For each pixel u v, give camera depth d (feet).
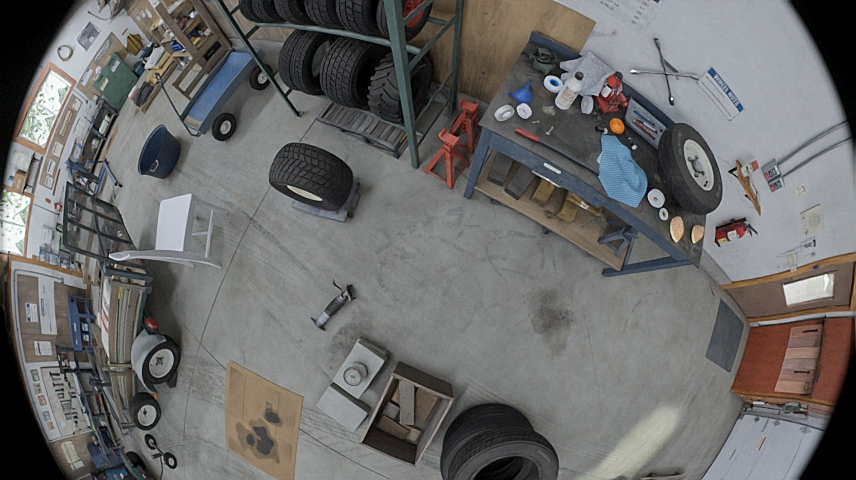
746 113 1.573
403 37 2.614
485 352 5.508
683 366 5.247
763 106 1.014
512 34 3.601
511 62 4.219
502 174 5.202
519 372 5.424
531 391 5.347
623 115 3.256
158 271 5.833
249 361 5.474
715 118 2.327
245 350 5.516
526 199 5.210
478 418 4.758
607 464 4.891
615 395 5.245
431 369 5.465
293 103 6.535
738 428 3.745
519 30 3.452
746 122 1.700
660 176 3.102
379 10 2.616
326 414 5.295
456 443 4.186
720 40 1.034
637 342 5.440
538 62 3.236
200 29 5.423
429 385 4.752
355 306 5.684
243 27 5.751
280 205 6.059
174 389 5.243
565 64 3.240
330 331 5.602
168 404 5.125
